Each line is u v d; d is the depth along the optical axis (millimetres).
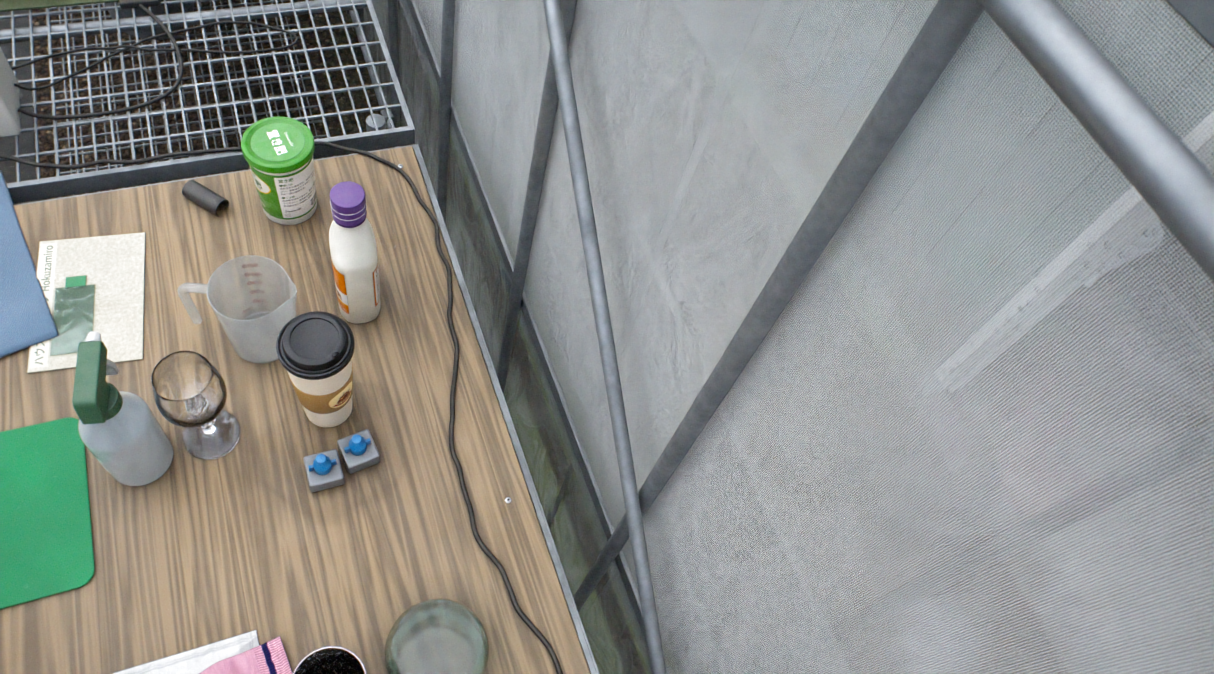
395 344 1103
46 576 883
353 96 2339
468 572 963
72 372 1010
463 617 936
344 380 943
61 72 2214
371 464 1006
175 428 995
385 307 1130
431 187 1266
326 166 1240
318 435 1020
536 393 1945
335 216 959
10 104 1155
